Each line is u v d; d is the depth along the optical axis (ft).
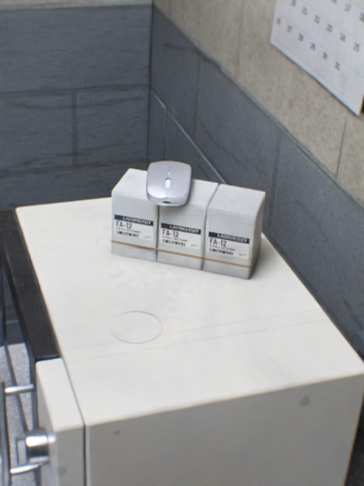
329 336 3.220
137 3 6.466
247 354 3.101
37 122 6.704
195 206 3.416
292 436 3.115
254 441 3.062
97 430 2.784
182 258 3.556
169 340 3.149
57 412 2.798
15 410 4.057
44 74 6.518
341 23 3.757
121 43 6.587
